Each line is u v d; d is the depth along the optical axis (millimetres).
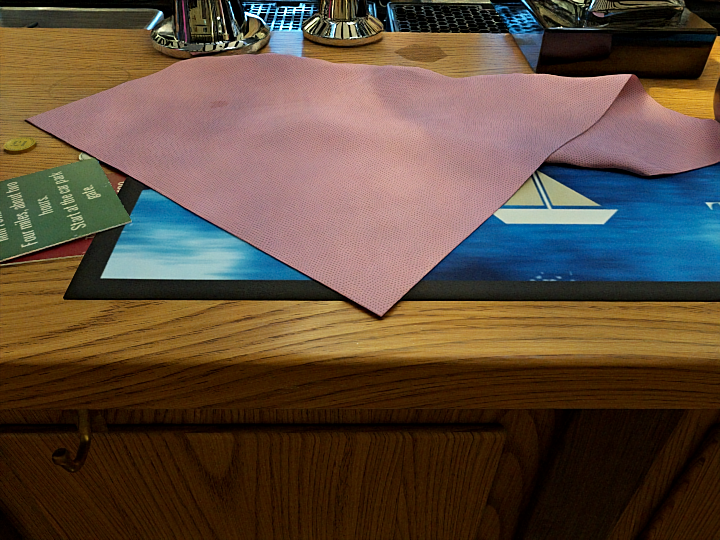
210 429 500
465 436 503
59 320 329
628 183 446
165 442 501
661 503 604
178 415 498
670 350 319
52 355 310
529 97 549
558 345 320
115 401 329
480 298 345
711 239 393
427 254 374
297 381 321
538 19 598
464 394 330
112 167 455
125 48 649
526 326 331
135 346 315
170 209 407
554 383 325
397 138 473
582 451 509
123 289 345
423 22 903
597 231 398
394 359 313
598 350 318
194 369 313
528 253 378
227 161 458
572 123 516
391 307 341
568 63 595
